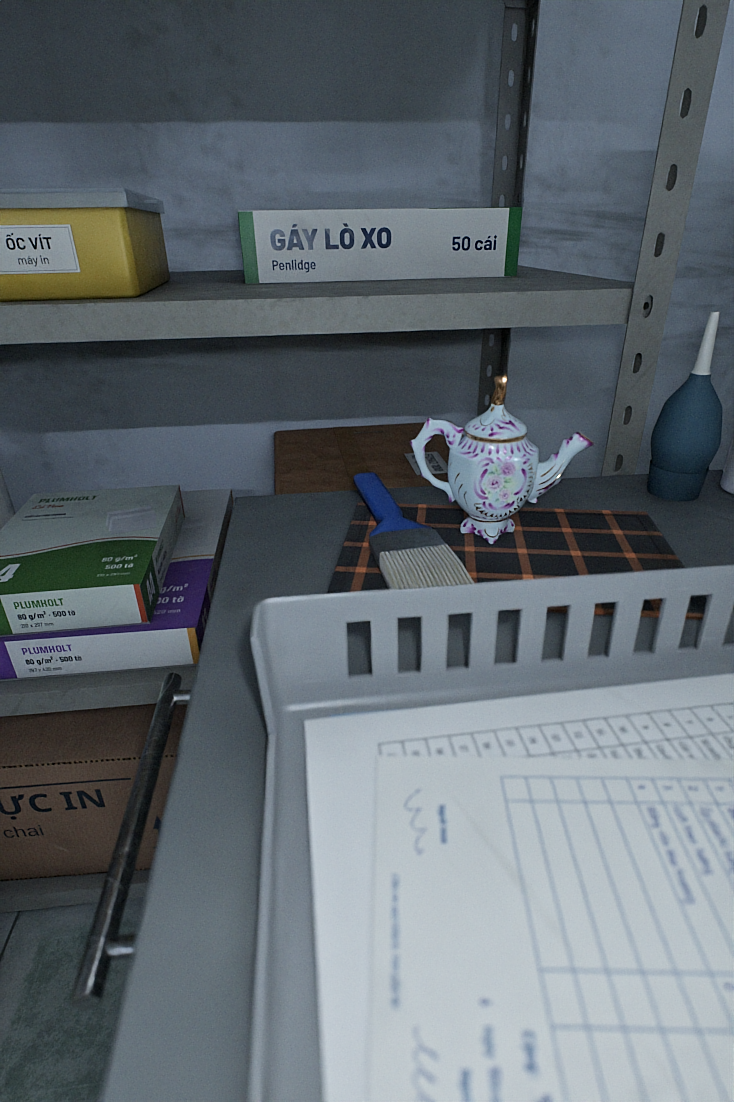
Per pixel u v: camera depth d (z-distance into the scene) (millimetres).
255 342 1011
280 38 831
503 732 267
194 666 709
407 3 828
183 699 397
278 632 276
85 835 817
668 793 236
